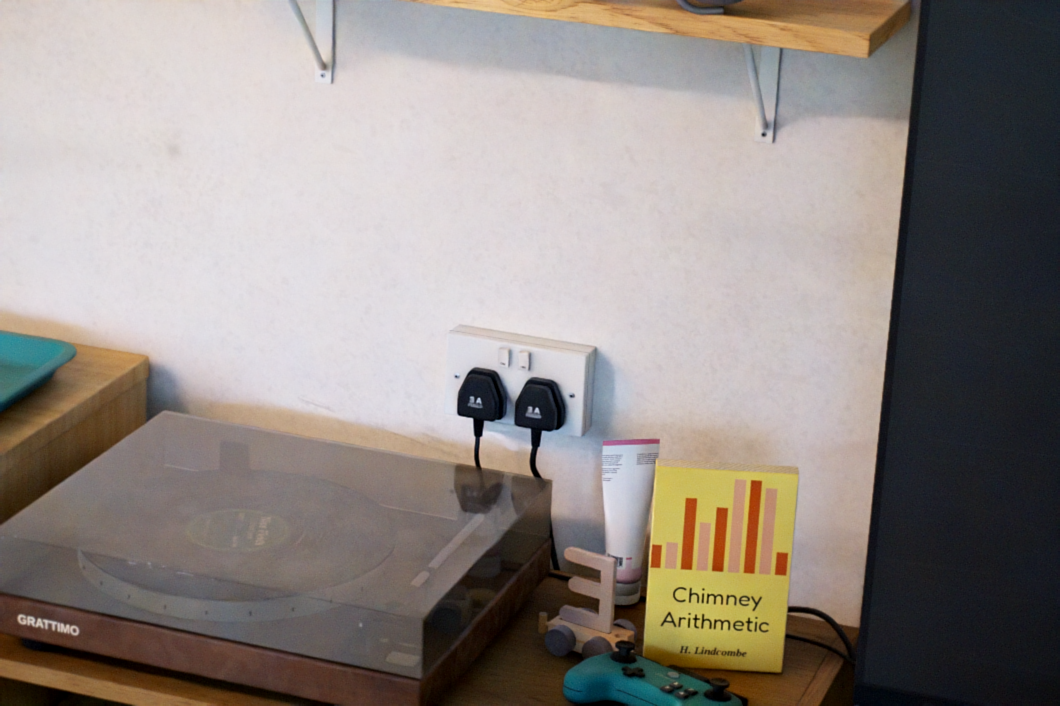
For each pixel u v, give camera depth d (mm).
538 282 2574
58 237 2747
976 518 2249
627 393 2578
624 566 2516
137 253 2720
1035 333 2181
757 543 2368
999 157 2146
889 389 2240
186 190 2678
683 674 2336
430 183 2581
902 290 2209
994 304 2185
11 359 2675
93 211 2723
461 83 2537
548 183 2538
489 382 2564
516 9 2312
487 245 2581
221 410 2744
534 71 2508
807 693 2378
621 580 2521
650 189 2504
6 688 2450
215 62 2621
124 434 2710
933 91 2148
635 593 2532
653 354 2556
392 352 2653
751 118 2448
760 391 2529
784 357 2510
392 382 2664
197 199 2676
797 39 2233
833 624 2479
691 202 2494
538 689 2362
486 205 2568
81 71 2677
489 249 2581
